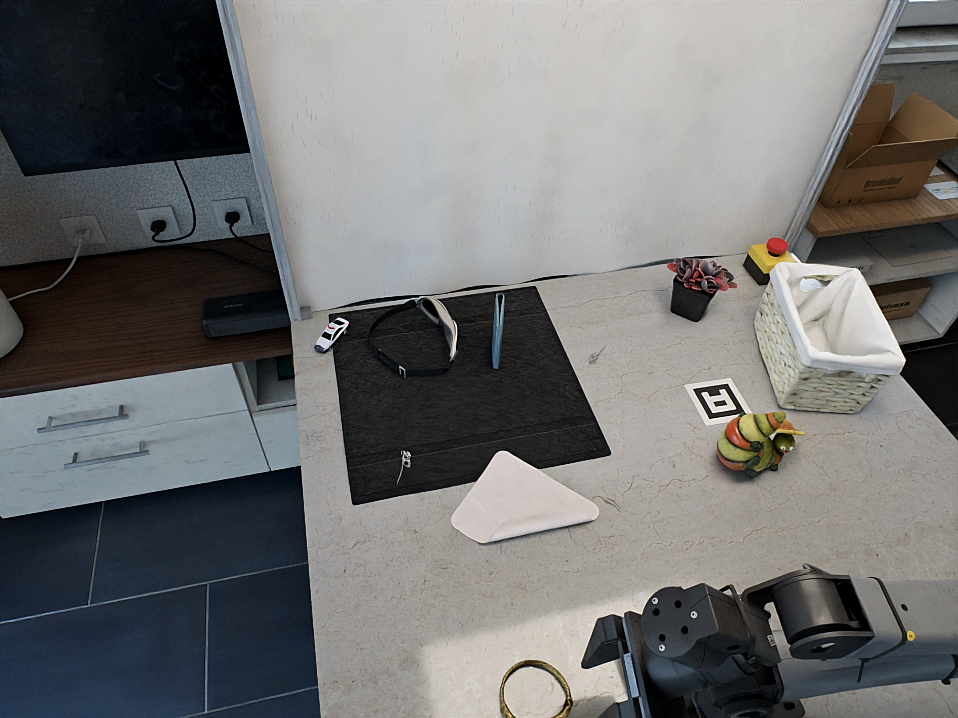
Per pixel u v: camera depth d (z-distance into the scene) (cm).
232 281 161.7
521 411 109.3
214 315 144.8
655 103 109.9
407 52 94.8
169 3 125.0
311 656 151.8
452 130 104.7
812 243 173.2
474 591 88.5
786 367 109.3
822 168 126.9
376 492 97.9
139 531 171.5
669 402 112.2
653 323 125.5
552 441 105.4
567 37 98.3
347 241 116.1
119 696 144.1
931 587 59.8
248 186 164.8
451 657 82.5
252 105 92.0
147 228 165.1
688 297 122.4
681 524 96.4
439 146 106.2
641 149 115.9
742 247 140.1
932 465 104.9
